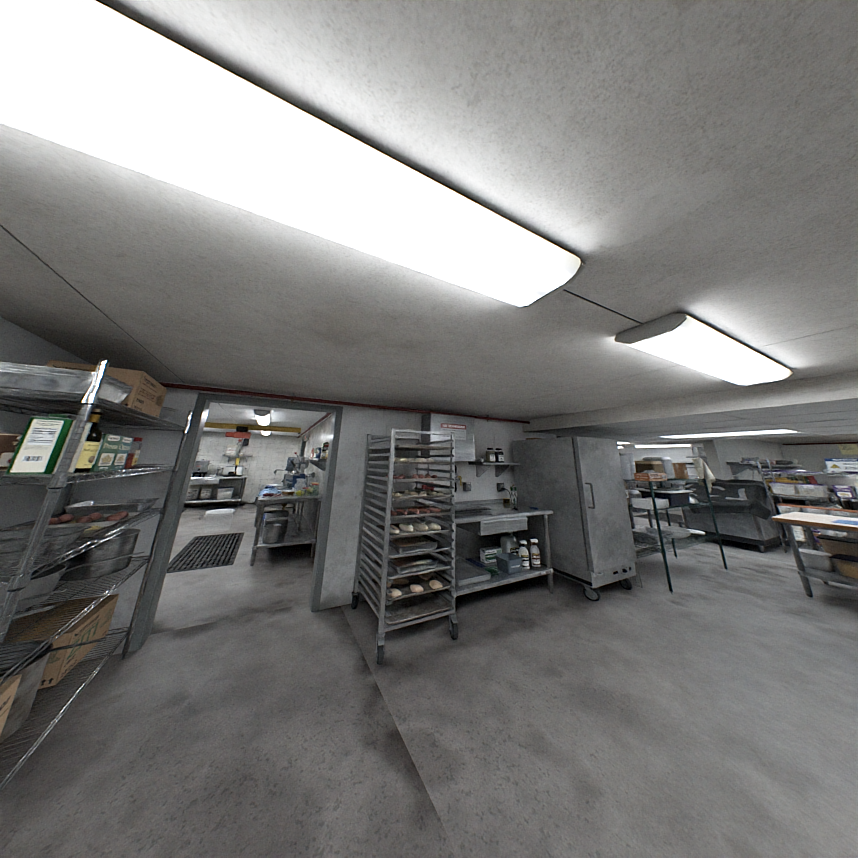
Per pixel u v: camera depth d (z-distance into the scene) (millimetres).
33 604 1122
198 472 6169
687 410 2137
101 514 1427
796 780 1016
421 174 504
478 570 2350
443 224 560
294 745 1110
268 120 400
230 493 6304
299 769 1025
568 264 689
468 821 885
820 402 1659
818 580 2805
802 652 1715
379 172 473
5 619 735
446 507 2671
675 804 938
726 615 2123
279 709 1268
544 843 837
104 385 1020
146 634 1712
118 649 1613
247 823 871
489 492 3076
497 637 1813
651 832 866
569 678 1478
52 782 972
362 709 1275
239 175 467
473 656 1633
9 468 824
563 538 2548
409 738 1146
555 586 2572
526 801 940
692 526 4239
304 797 940
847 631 1942
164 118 390
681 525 5057
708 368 1365
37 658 1130
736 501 3867
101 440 1126
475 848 824
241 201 515
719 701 1350
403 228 569
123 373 1267
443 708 1287
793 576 2896
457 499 2871
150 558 1705
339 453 2441
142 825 862
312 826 867
